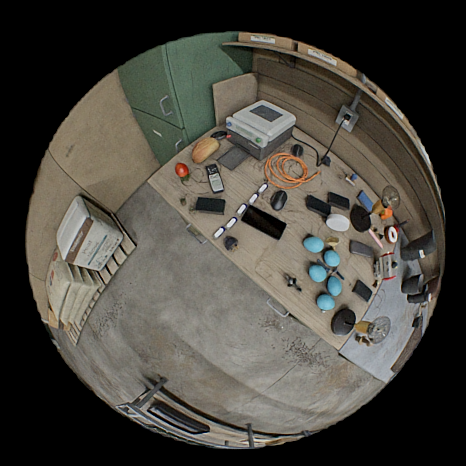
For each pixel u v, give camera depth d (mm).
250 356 1347
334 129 682
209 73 522
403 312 596
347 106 478
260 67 578
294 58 388
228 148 814
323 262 684
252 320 1430
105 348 1294
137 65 312
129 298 1460
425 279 608
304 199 748
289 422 1040
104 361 1236
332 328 600
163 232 1611
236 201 744
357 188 771
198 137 890
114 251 1476
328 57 175
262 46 264
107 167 1178
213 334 1400
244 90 716
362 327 440
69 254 885
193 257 1557
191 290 1491
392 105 150
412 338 542
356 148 666
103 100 575
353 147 678
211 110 777
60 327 955
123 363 1267
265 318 1433
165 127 844
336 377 1225
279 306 1456
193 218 728
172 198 750
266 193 754
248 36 219
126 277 1508
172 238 1597
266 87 716
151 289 1487
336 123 638
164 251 1569
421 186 392
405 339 529
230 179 770
